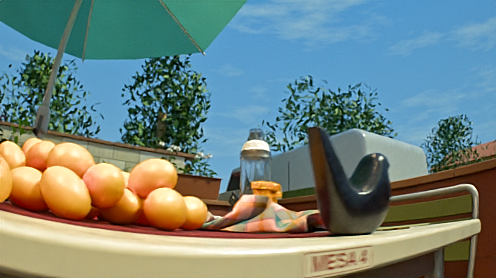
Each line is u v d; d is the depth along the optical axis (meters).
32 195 0.225
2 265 0.093
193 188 2.040
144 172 0.299
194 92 6.276
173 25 2.175
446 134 11.112
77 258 0.115
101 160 4.020
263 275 0.162
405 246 0.238
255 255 0.163
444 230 0.289
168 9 2.056
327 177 0.305
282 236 0.295
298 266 0.175
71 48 2.240
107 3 1.980
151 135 6.146
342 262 0.193
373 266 0.211
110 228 0.216
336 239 0.249
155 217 0.267
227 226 0.411
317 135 0.310
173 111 6.623
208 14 1.937
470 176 0.830
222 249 0.157
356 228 0.302
